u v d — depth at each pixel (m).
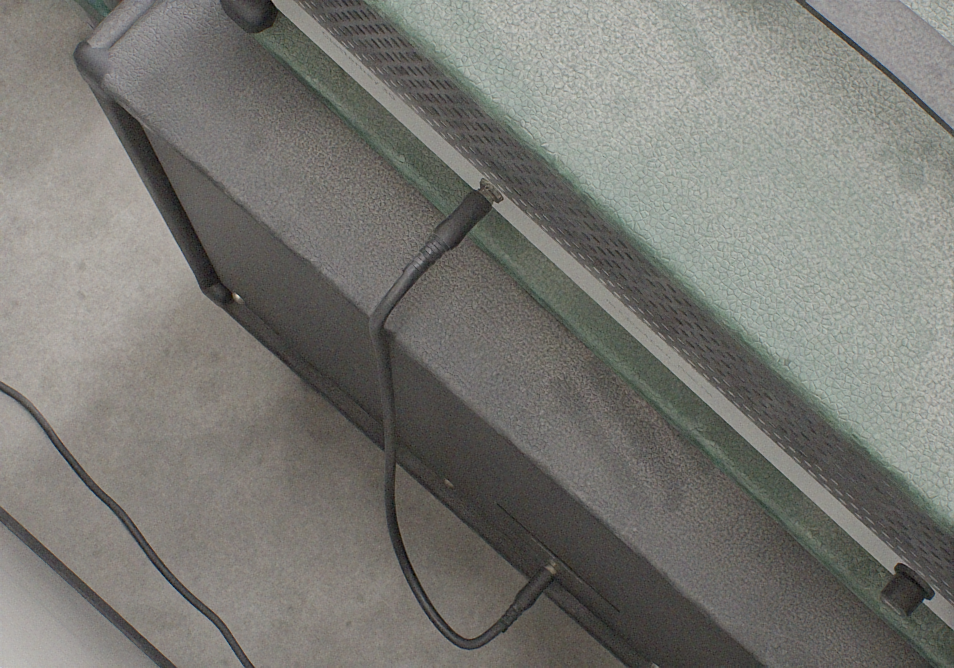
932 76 0.780
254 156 1.063
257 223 1.062
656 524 1.027
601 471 1.032
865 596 0.995
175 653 1.602
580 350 1.045
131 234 1.671
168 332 1.655
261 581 1.615
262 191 1.059
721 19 0.818
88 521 1.623
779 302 0.794
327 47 1.026
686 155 0.806
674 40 0.816
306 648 1.605
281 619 1.609
